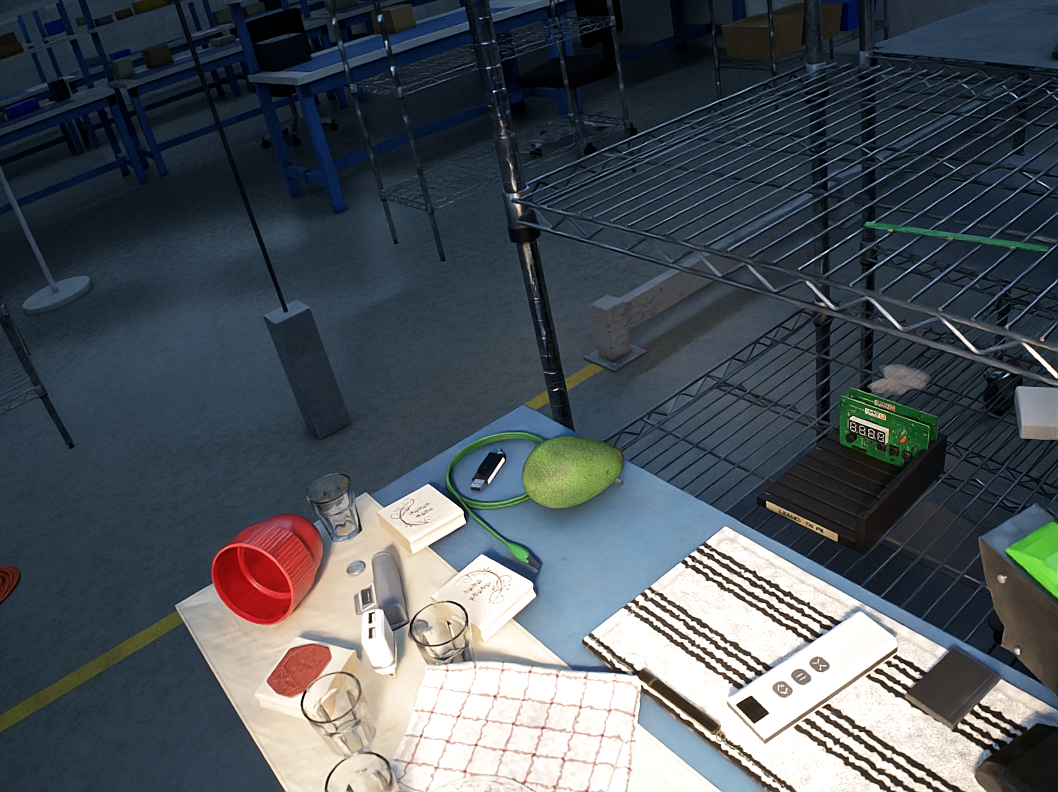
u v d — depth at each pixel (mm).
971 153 3708
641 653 661
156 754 1719
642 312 2757
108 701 1874
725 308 2899
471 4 829
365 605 754
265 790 1600
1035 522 446
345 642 735
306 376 2579
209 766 1672
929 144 3570
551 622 713
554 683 641
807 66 1199
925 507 1262
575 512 829
